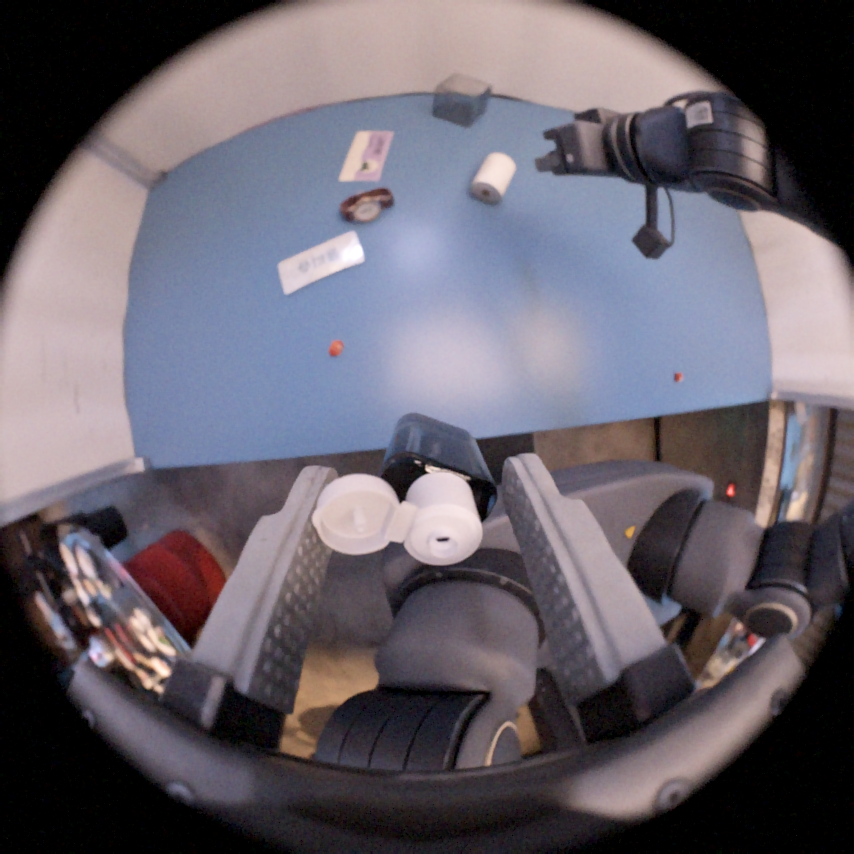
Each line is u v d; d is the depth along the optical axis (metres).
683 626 1.010
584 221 0.368
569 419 0.412
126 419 0.372
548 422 0.411
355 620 1.365
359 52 0.185
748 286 0.387
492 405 0.405
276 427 0.397
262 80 0.190
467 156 0.345
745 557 0.152
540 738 0.219
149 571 0.846
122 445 0.356
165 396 0.379
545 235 0.371
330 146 0.330
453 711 0.108
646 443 1.291
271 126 0.308
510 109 0.324
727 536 0.177
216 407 0.388
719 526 0.191
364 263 0.370
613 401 0.411
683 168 0.084
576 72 0.202
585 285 0.384
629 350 0.401
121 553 1.275
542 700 0.244
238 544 1.280
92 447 0.276
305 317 0.377
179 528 1.258
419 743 0.087
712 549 0.183
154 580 0.828
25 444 0.123
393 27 0.136
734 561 0.157
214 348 0.374
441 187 0.355
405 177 0.349
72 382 0.230
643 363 0.405
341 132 0.325
